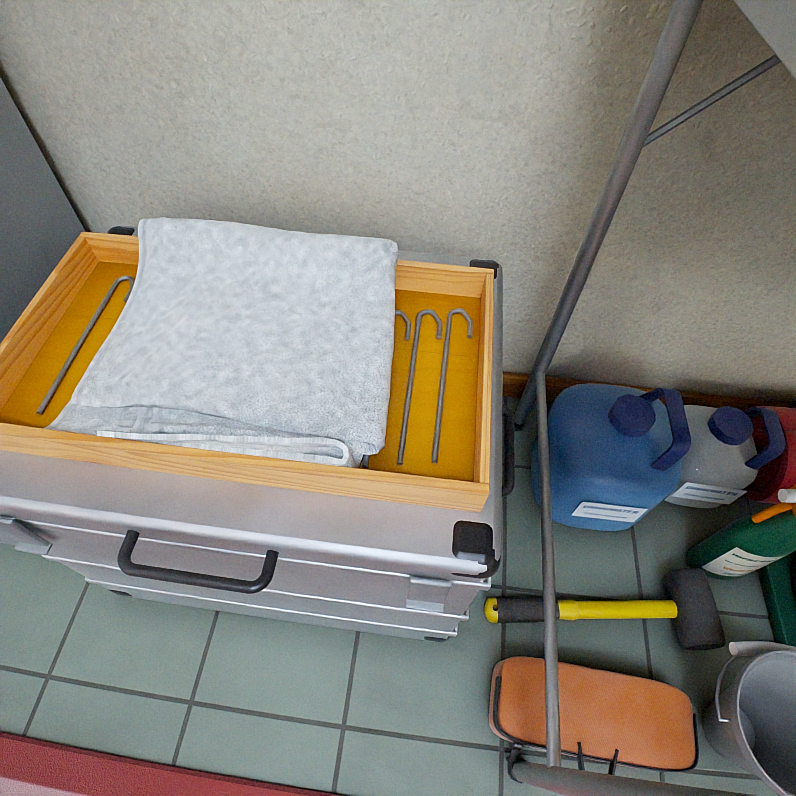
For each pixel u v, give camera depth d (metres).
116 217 0.702
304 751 0.614
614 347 0.795
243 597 0.599
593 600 0.722
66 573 0.727
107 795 0.577
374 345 0.451
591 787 0.363
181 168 0.625
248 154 0.600
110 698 0.639
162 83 0.540
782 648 0.573
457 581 0.425
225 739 0.618
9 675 0.650
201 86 0.538
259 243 0.497
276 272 0.495
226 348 0.453
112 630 0.686
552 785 0.450
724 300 0.689
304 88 0.528
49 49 0.521
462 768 0.607
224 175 0.627
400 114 0.539
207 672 0.660
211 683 0.653
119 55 0.519
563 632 0.697
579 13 0.443
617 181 0.487
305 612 0.626
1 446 0.429
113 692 0.643
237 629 0.692
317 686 0.655
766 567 0.727
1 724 0.618
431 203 0.625
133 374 0.449
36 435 0.401
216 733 0.622
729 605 0.719
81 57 0.525
